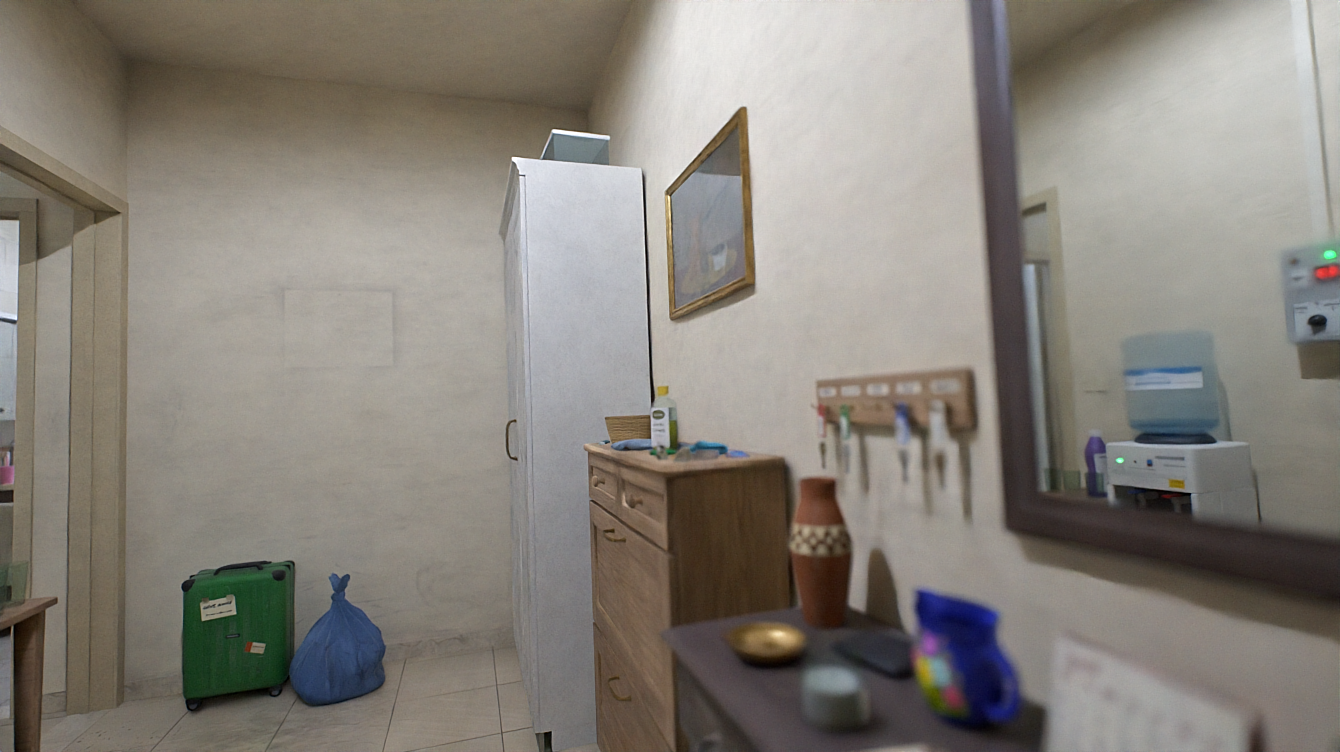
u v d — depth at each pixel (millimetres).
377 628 2730
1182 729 507
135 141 2718
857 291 1088
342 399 2904
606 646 1811
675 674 1221
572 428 2168
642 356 2264
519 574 2546
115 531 2551
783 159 1329
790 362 1317
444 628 2976
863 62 1059
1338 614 493
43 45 2176
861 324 1079
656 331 2237
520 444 2385
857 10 1072
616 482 1646
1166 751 514
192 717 2417
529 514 2105
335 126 2971
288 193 2890
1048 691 743
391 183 3032
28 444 2526
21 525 2503
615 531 1669
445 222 3098
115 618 2532
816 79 1199
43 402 2560
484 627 3031
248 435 2777
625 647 1593
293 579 2736
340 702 2494
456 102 3153
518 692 2523
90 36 2455
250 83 2871
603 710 1910
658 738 1320
